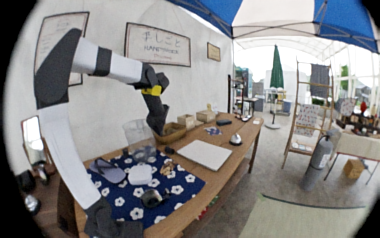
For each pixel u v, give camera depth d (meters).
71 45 0.077
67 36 0.063
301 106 1.078
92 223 0.102
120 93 0.649
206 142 0.684
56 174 0.175
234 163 0.475
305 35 0.965
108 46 0.506
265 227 0.540
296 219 0.483
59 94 0.076
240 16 1.406
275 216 0.611
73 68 0.107
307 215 0.457
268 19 1.240
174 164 0.466
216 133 0.805
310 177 0.718
